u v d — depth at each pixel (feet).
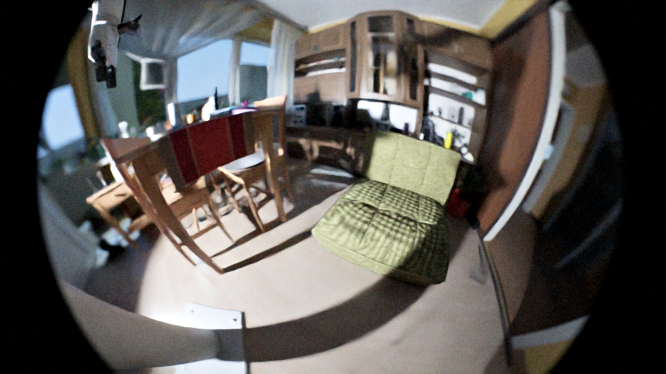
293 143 6.158
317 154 5.712
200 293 0.831
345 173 5.258
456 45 1.353
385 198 2.314
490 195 1.830
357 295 1.463
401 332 0.727
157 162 0.511
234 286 1.269
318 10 2.567
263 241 2.333
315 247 2.366
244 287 1.325
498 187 1.525
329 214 2.166
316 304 1.320
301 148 6.037
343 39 3.226
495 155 1.737
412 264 1.258
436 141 3.897
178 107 1.069
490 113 1.758
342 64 4.302
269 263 1.901
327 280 1.736
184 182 0.805
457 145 3.769
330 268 1.956
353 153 4.453
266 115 1.764
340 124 5.345
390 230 1.672
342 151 4.923
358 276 1.794
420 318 0.836
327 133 5.065
